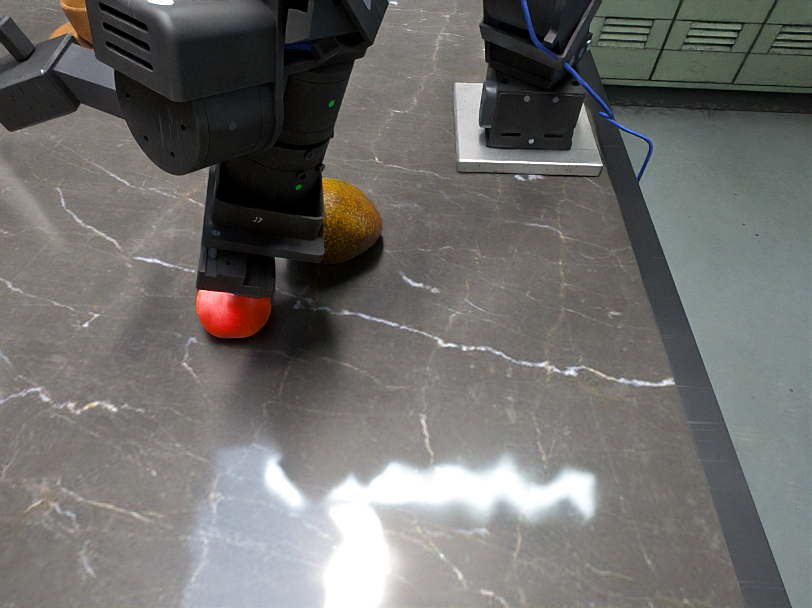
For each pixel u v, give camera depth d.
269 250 0.313
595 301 0.469
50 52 0.269
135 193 0.543
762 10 1.752
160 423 0.392
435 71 0.695
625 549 0.346
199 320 0.421
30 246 0.496
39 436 0.384
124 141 0.594
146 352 0.429
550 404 0.408
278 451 0.381
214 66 0.212
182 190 0.547
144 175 0.560
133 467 0.372
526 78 0.526
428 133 0.613
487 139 0.569
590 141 0.583
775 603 0.331
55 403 0.400
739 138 1.963
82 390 0.407
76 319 0.447
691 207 1.730
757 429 1.263
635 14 1.780
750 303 1.493
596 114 0.648
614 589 0.331
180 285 0.471
